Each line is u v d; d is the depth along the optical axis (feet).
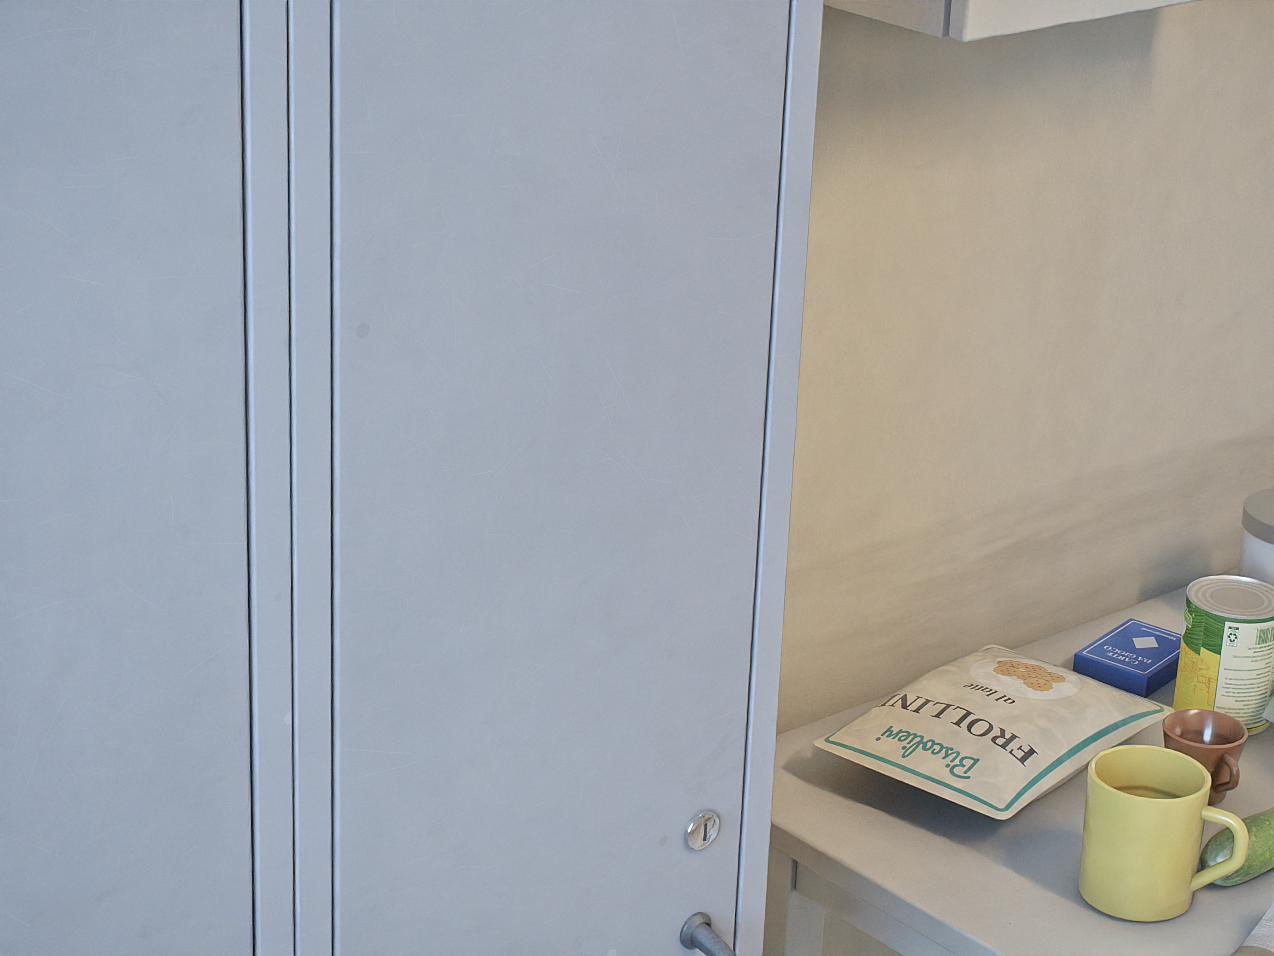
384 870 4.378
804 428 6.899
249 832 4.178
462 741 4.399
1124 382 7.666
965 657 7.126
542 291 4.214
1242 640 7.094
